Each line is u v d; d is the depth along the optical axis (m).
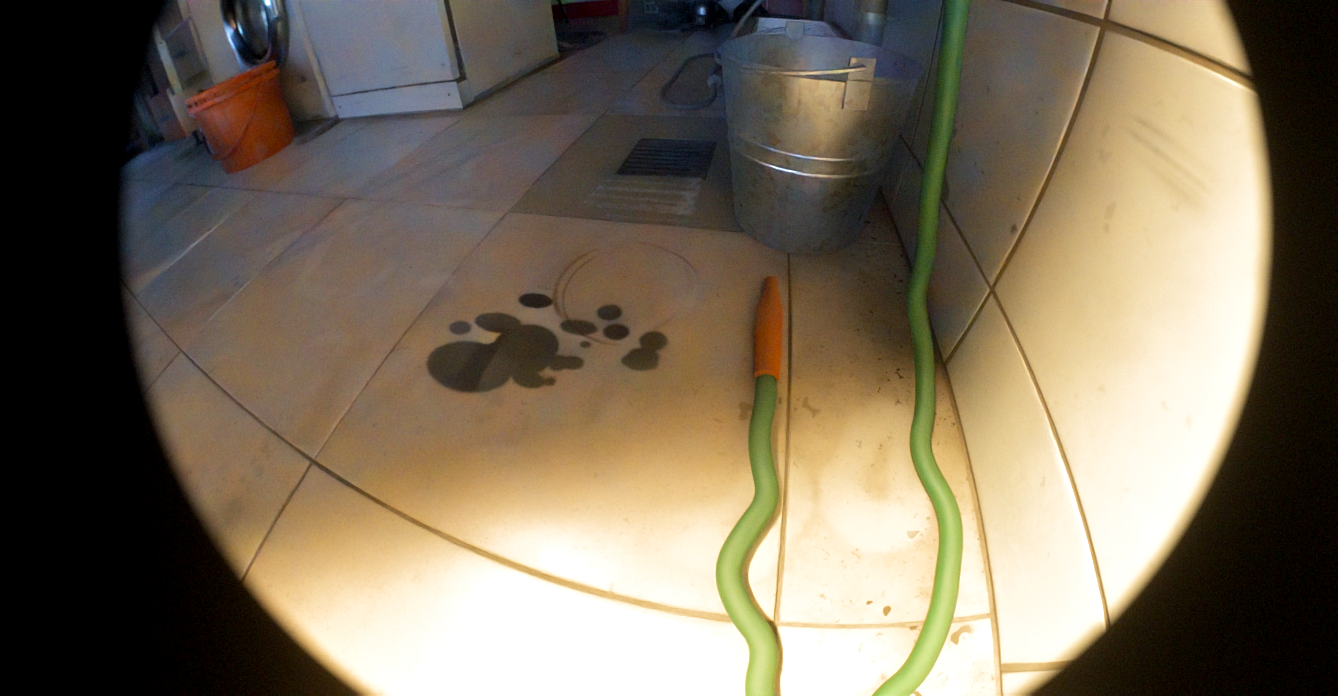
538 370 0.336
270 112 0.838
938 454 0.257
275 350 0.326
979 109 0.293
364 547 0.191
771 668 0.145
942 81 0.236
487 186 0.620
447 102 0.945
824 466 0.262
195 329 0.330
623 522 0.233
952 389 0.300
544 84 1.130
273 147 0.869
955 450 0.257
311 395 0.289
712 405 0.310
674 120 0.825
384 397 0.300
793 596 0.189
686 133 0.765
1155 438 0.097
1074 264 0.174
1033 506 0.162
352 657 0.125
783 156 0.382
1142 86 0.122
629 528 0.230
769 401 0.290
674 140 0.736
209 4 0.777
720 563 0.200
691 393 0.320
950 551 0.186
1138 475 0.100
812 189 0.394
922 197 0.279
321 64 0.919
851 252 0.463
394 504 0.223
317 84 0.975
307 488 0.215
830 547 0.213
